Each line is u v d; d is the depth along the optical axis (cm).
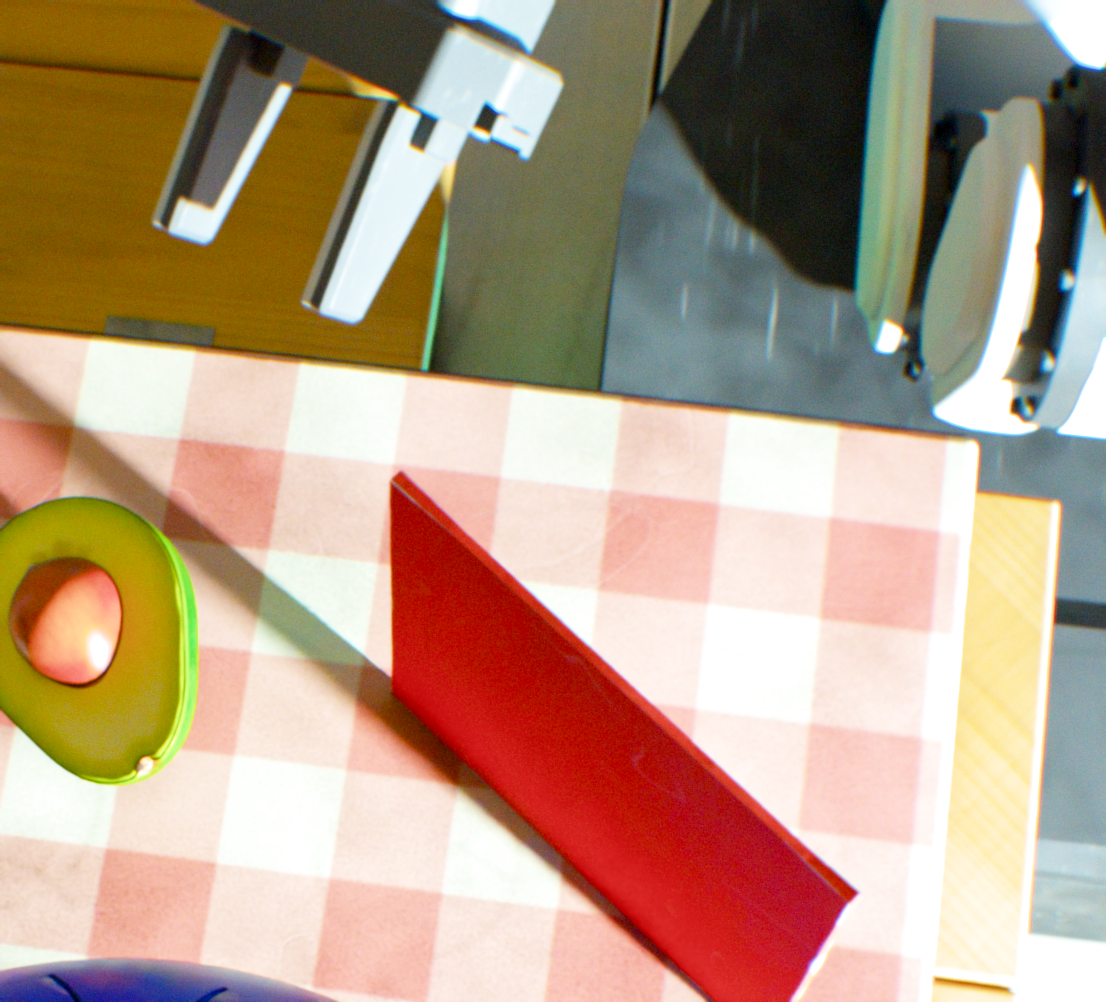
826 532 83.9
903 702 82.1
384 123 71.6
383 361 119.6
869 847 80.9
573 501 84.7
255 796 82.7
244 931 81.5
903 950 80.0
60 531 80.9
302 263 121.3
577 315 169.2
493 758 79.6
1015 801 84.8
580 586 83.9
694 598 83.5
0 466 86.4
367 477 85.4
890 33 138.0
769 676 82.7
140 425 86.5
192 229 76.8
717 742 82.2
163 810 82.7
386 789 82.5
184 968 70.5
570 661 67.4
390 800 82.4
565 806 77.2
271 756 83.0
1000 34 136.1
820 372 148.5
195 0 73.6
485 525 84.7
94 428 86.6
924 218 132.7
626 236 151.7
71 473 86.2
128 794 83.0
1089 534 144.8
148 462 86.1
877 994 79.6
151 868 82.2
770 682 82.6
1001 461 146.3
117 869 82.3
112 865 82.4
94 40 125.3
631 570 83.9
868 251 137.6
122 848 82.5
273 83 76.0
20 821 83.0
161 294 121.3
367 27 70.5
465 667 74.9
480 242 171.1
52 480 86.1
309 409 86.2
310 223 121.8
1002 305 100.3
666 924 78.0
